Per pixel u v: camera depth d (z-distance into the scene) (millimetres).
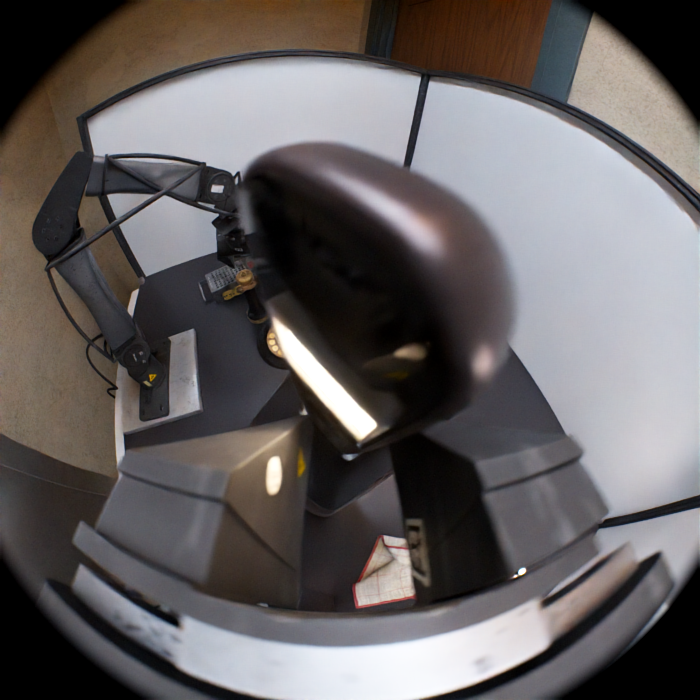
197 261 644
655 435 182
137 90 162
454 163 515
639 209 153
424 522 53
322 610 193
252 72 288
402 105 486
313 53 281
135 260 530
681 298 118
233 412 413
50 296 486
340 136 532
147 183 169
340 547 304
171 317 519
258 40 460
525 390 494
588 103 152
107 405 847
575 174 249
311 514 332
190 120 326
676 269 116
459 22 235
